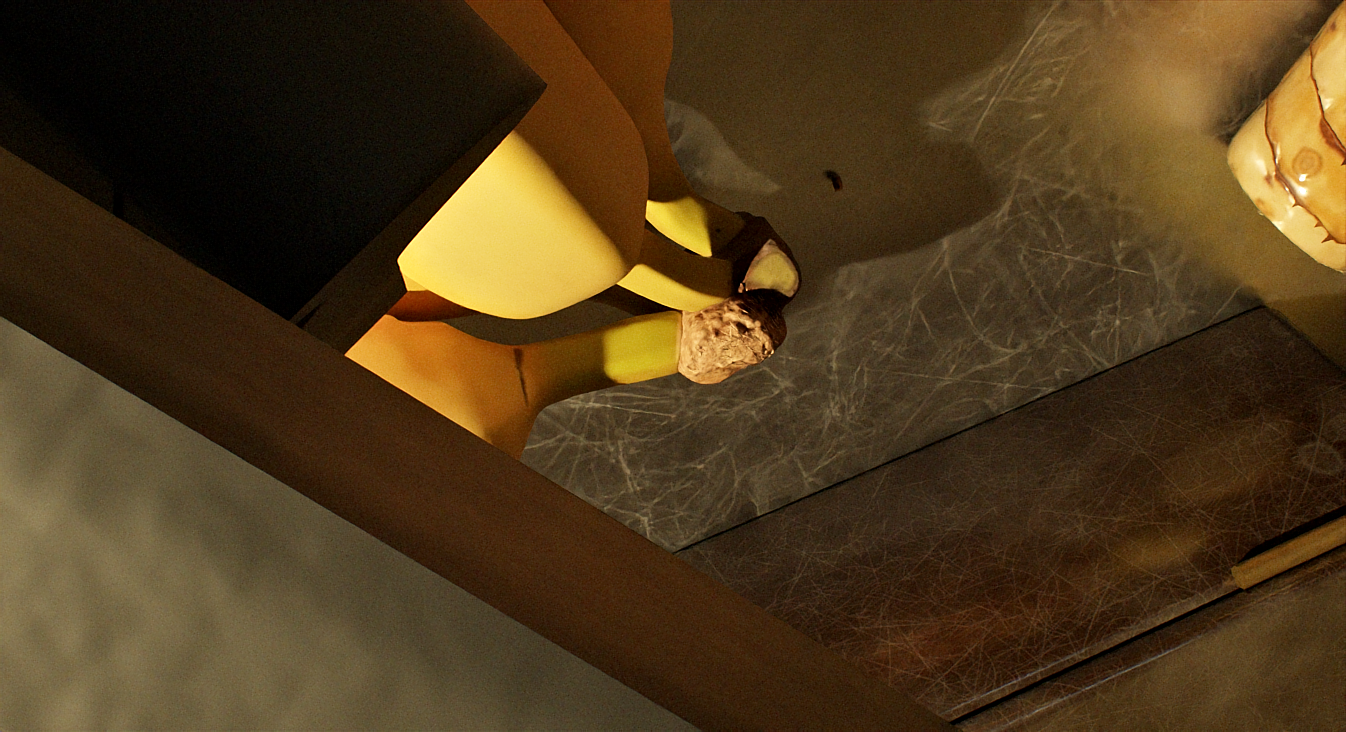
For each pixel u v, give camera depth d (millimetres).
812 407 379
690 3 314
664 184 306
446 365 283
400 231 56
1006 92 354
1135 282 398
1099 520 376
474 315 332
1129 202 384
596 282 266
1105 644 355
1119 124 370
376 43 50
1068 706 347
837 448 389
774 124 336
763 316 312
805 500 391
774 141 338
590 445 360
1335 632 370
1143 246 393
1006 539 376
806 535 383
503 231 249
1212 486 379
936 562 373
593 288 268
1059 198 375
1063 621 359
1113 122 369
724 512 386
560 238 254
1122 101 367
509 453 289
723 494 383
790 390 374
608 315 344
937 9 336
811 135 340
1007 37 346
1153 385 402
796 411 378
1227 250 404
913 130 350
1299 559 361
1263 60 377
